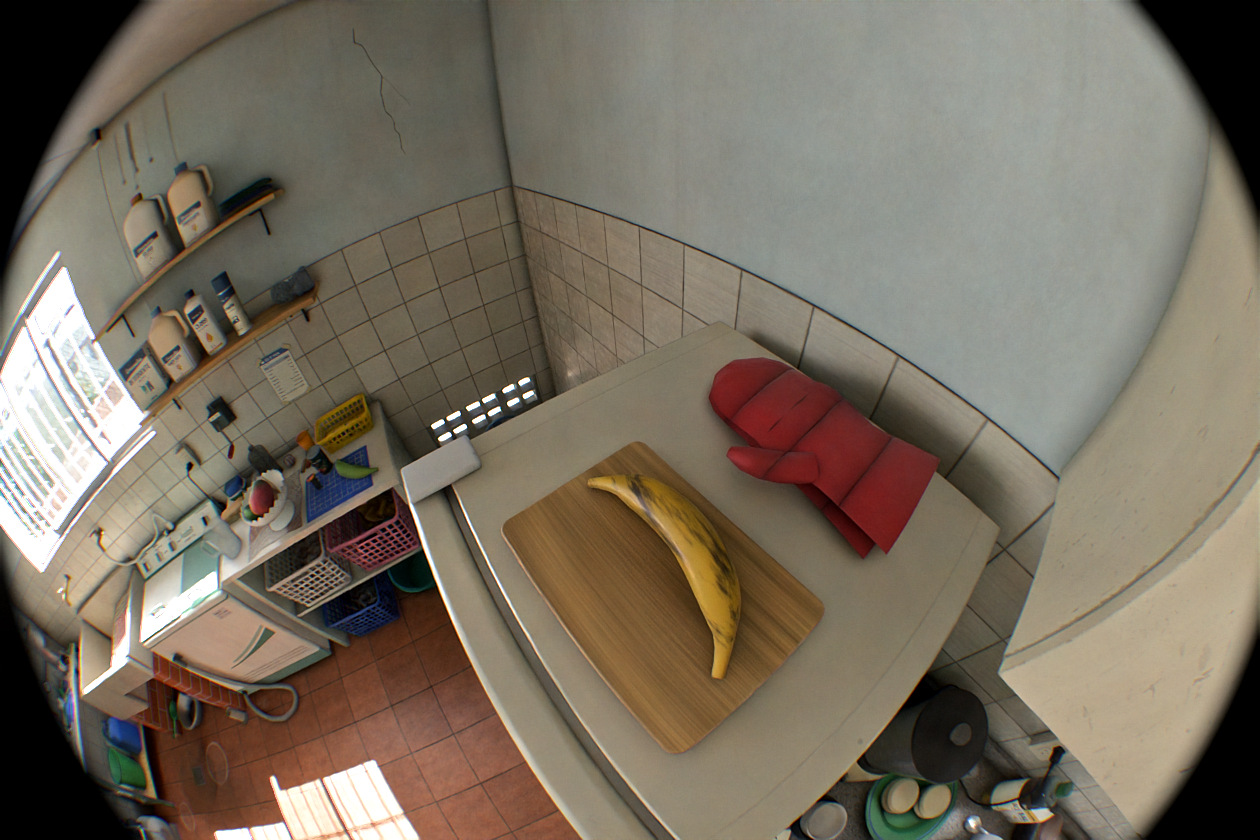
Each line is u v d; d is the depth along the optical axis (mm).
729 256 641
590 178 860
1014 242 257
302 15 405
